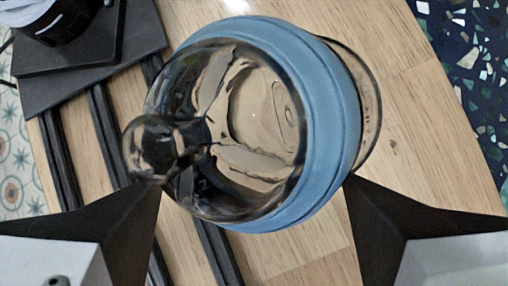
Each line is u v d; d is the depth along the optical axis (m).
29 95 0.366
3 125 1.267
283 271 0.336
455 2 0.333
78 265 0.071
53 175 0.358
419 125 0.330
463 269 0.069
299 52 0.099
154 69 0.351
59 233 0.084
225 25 0.107
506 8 0.324
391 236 0.088
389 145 0.332
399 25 0.340
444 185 0.321
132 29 0.352
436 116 0.328
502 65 0.320
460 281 0.070
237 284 0.321
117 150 0.349
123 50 0.352
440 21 0.334
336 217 0.334
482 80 0.323
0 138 1.265
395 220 0.091
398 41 0.339
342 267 0.329
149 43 0.348
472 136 0.321
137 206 0.108
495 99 0.319
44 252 0.074
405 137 0.331
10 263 0.070
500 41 0.322
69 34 0.333
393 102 0.335
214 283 0.345
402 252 0.081
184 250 0.352
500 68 0.320
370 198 0.108
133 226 0.103
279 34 0.101
